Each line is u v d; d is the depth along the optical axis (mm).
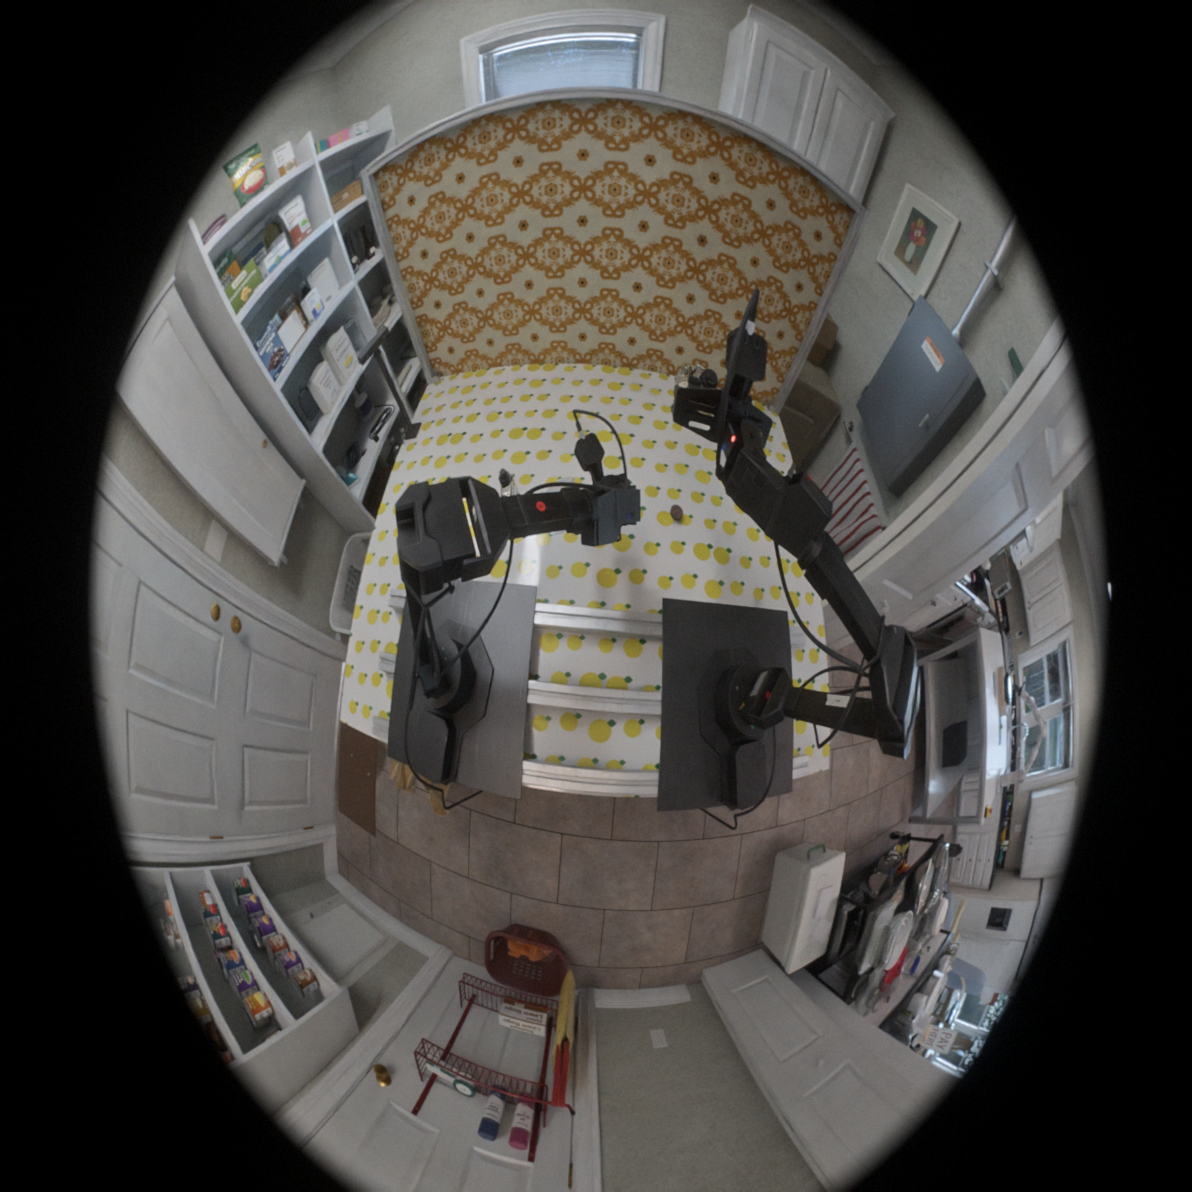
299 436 656
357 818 1145
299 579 974
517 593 667
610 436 854
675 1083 393
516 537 350
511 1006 695
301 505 907
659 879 1201
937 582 432
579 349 899
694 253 558
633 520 480
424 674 437
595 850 1242
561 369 941
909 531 397
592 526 426
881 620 217
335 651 1304
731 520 793
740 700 538
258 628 666
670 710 611
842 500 936
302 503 914
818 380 915
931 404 341
